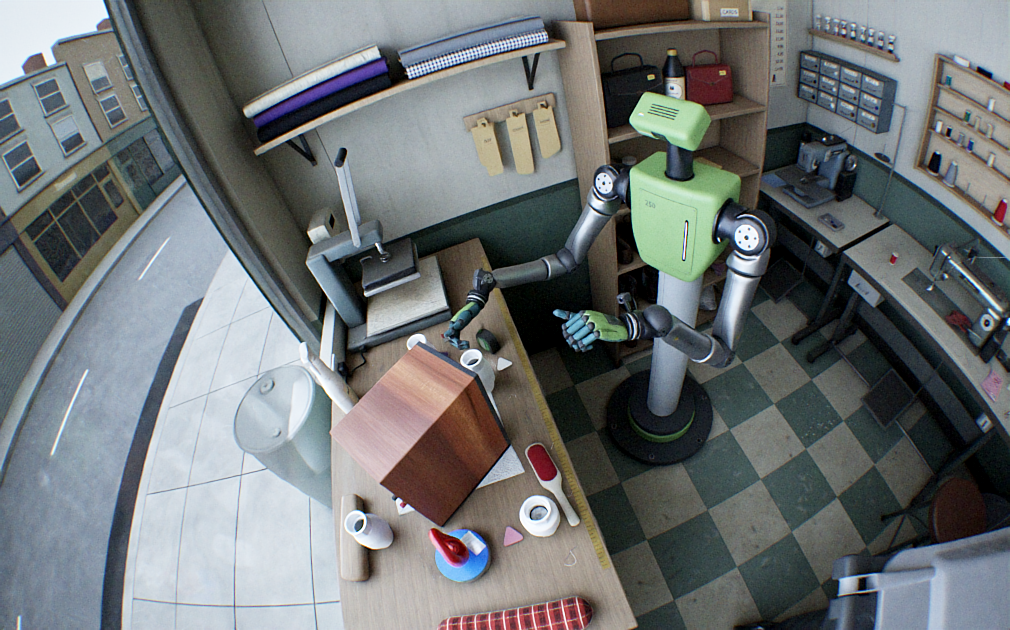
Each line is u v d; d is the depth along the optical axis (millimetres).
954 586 234
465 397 747
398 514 890
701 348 899
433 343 1299
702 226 894
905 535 937
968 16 435
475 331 1295
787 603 1011
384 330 1296
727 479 1506
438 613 691
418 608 704
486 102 1345
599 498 1622
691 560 1302
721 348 940
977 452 875
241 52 965
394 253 1326
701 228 899
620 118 1267
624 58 1322
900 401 1268
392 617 693
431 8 1072
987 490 754
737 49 1248
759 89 1248
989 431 681
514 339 1231
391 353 1308
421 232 1626
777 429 1586
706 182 872
